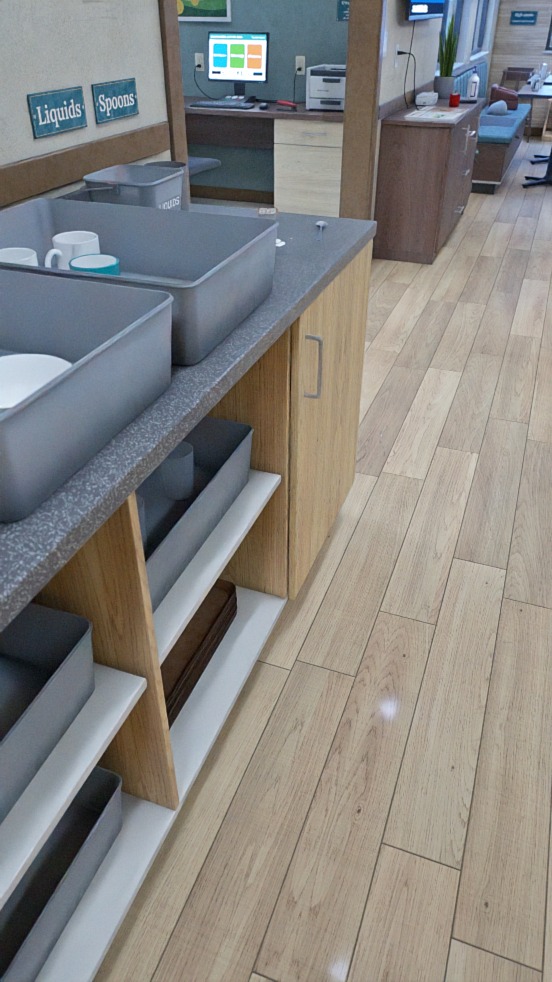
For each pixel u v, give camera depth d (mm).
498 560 2057
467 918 1251
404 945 1215
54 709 934
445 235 4556
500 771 1491
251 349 1111
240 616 1702
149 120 1806
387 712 1614
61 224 1402
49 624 1027
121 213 1348
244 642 1633
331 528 2179
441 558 2064
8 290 1026
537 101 8490
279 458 1519
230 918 1250
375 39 3645
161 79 1820
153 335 901
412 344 3360
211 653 1562
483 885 1298
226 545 1331
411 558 2063
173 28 1797
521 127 7141
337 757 1517
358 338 1849
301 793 1448
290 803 1430
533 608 1894
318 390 1446
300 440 1512
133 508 898
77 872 1113
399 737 1559
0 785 849
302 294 1312
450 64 4816
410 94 4569
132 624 1021
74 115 1520
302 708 1622
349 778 1476
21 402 680
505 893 1287
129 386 876
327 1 4792
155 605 1177
